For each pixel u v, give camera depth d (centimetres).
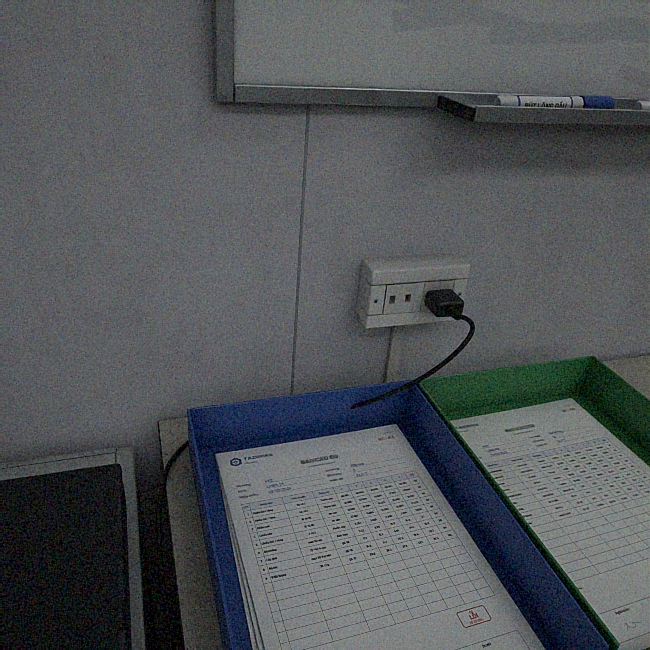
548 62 59.8
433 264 65.4
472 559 52.8
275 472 60.5
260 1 49.1
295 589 48.9
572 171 68.9
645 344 88.8
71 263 56.4
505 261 72.5
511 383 73.0
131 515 59.0
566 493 61.5
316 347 70.2
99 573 46.3
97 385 63.8
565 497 61.0
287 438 65.8
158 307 61.4
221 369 67.7
